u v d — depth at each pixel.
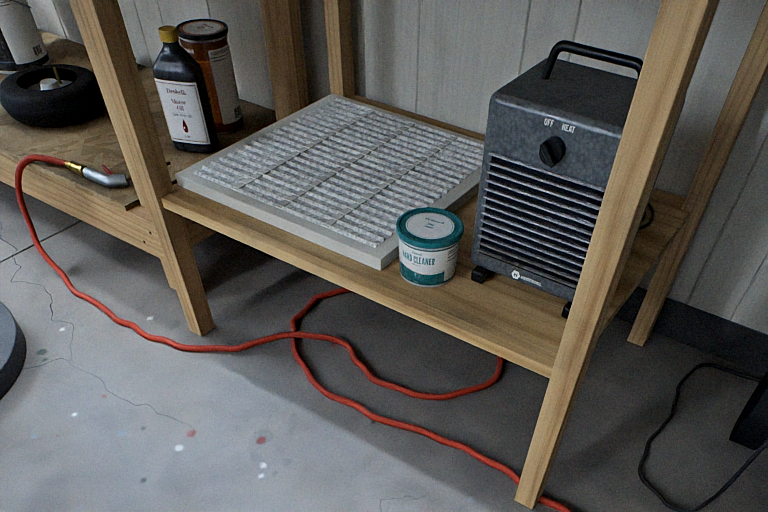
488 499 1.117
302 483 1.126
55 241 1.578
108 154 1.410
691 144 1.124
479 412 1.252
